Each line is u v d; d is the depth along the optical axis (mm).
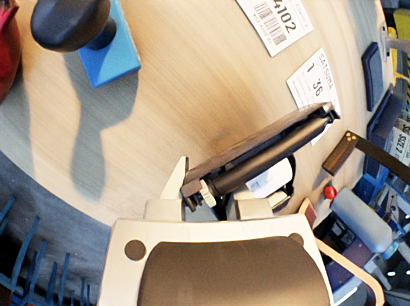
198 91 116
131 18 76
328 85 141
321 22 102
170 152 135
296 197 231
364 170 296
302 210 236
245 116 137
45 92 79
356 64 138
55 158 105
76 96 91
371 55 124
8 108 68
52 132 95
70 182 120
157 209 62
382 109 197
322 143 187
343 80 146
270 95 133
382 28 106
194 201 61
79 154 112
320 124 58
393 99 181
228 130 140
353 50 126
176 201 65
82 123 102
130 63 76
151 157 133
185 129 129
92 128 106
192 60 103
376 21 101
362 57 131
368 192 1144
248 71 117
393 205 778
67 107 92
